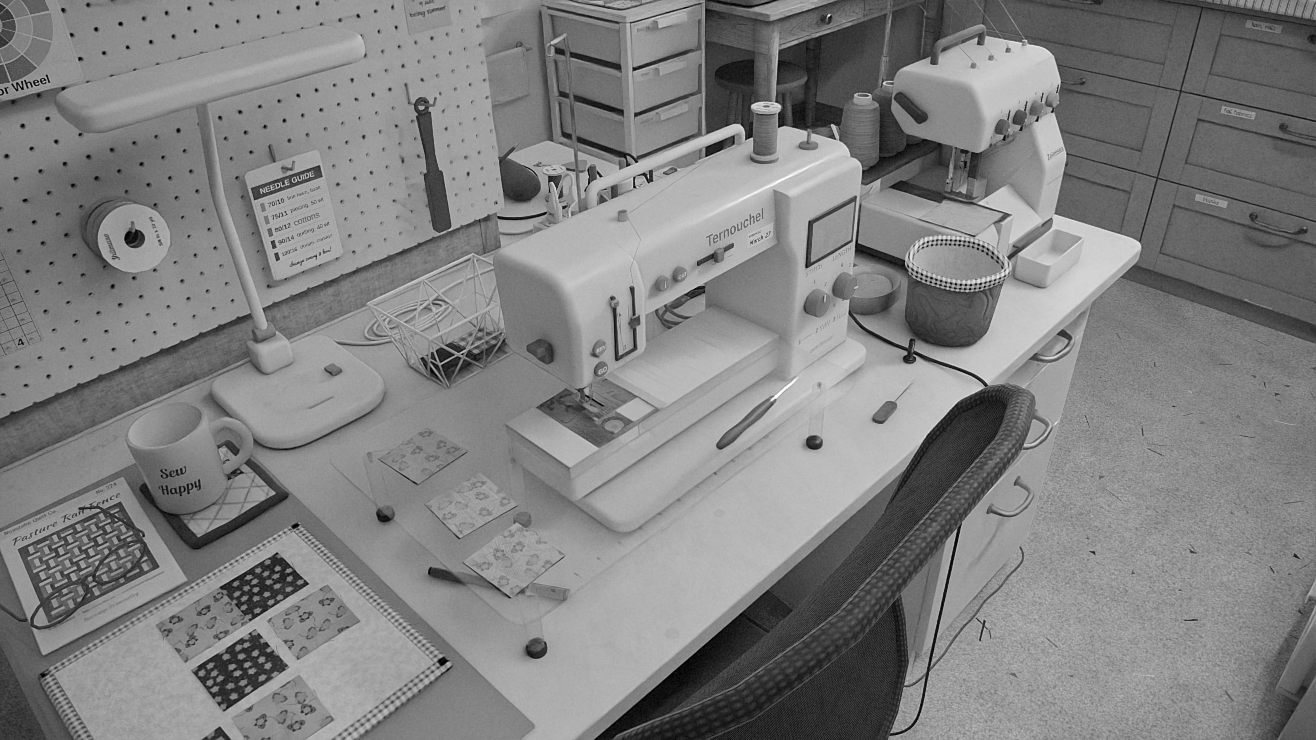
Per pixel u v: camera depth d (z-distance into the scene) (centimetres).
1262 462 210.5
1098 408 229.6
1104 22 252.8
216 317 117.0
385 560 93.0
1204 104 242.5
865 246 141.9
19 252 98.0
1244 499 200.6
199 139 106.9
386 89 121.8
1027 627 174.4
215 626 84.5
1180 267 265.7
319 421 109.0
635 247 86.1
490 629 85.4
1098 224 279.1
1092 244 144.4
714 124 367.1
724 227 93.4
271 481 101.9
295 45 93.7
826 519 95.9
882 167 140.3
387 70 121.4
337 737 74.6
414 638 82.9
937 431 84.8
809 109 396.2
